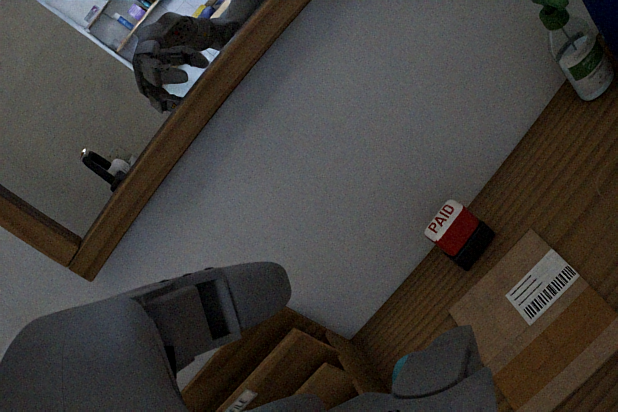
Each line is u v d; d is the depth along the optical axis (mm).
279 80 473
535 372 397
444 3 492
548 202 499
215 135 475
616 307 372
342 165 528
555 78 573
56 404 62
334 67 485
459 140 561
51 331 85
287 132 496
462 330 126
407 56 503
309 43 468
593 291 396
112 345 79
